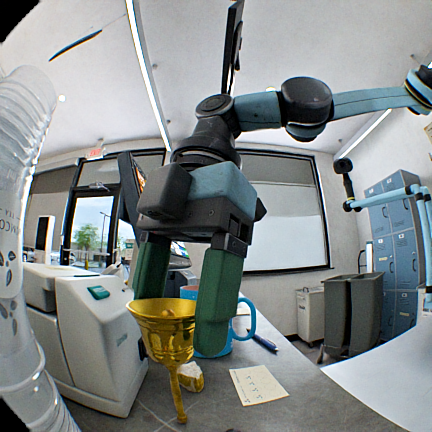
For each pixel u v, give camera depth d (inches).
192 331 4.24
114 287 6.56
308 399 4.68
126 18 24.35
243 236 5.46
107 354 3.55
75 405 2.09
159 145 95.04
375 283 44.15
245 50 44.93
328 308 55.55
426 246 9.01
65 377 2.52
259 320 17.87
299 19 29.90
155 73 50.58
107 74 45.72
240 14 22.91
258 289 81.99
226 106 6.33
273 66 51.52
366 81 48.64
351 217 97.99
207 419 3.88
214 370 7.94
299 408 4.21
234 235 4.69
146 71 41.12
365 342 40.41
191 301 5.83
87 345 3.35
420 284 37.86
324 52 41.28
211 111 6.43
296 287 84.09
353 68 44.57
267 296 81.56
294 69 51.82
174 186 4.47
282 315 79.84
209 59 48.26
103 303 4.75
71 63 31.14
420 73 3.96
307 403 4.42
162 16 27.18
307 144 100.88
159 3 21.74
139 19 22.49
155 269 5.96
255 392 5.78
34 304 2.99
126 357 4.77
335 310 52.97
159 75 51.99
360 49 34.64
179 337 3.92
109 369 3.35
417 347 6.36
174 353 3.80
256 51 45.24
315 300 70.27
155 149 95.32
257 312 21.34
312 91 5.46
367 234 87.54
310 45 39.69
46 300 3.35
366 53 35.27
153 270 5.85
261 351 10.38
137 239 10.11
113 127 78.92
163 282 6.11
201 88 62.01
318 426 2.88
